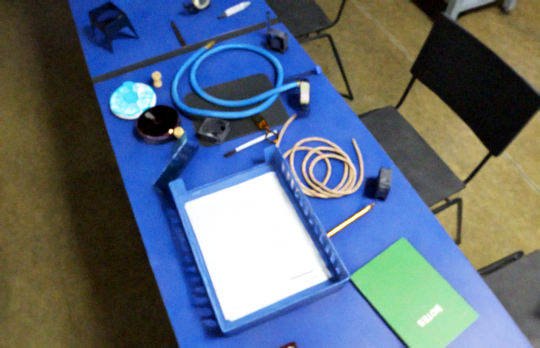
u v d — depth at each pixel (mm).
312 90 1126
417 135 1408
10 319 1545
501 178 1829
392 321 776
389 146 1393
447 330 762
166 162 1010
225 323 792
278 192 944
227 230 896
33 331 1519
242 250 870
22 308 1569
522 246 1647
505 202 1762
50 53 2403
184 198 948
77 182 1889
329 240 815
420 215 910
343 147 1018
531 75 2181
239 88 1135
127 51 1243
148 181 982
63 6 2665
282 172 968
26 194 1861
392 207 923
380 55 2291
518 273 1135
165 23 1311
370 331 779
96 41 1276
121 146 1042
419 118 2034
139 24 1314
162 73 1183
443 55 1260
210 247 875
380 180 893
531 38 2350
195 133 1057
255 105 1099
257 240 881
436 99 2100
